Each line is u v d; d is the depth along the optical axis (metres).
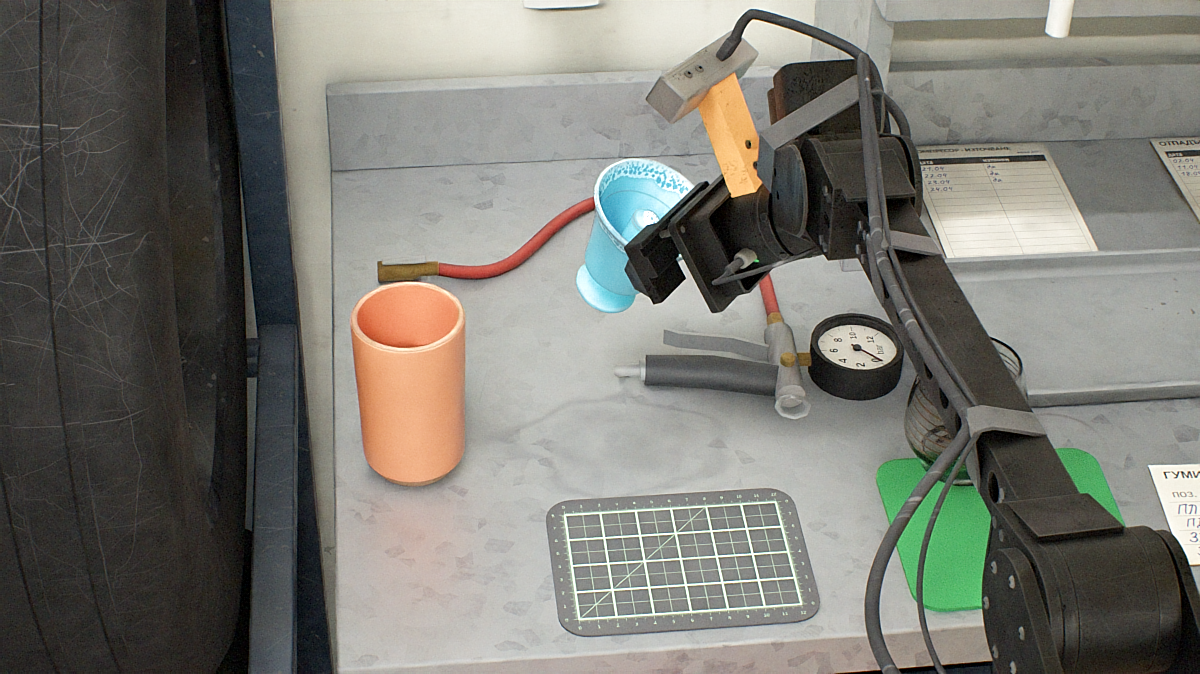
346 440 1.495
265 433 1.596
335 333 1.593
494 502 1.447
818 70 1.289
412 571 1.391
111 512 1.099
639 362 1.545
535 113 1.757
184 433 1.137
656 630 1.350
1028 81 1.794
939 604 1.373
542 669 1.341
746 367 1.533
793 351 1.556
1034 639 0.870
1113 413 1.541
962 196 1.758
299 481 1.817
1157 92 1.817
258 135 1.585
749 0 1.742
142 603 1.153
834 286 1.658
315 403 1.968
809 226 1.245
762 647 1.352
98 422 1.072
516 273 1.660
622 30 1.747
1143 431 1.525
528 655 1.334
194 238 1.564
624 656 1.342
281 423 1.606
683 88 1.299
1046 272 1.672
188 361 1.532
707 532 1.425
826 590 1.387
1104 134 1.840
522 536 1.421
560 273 1.662
